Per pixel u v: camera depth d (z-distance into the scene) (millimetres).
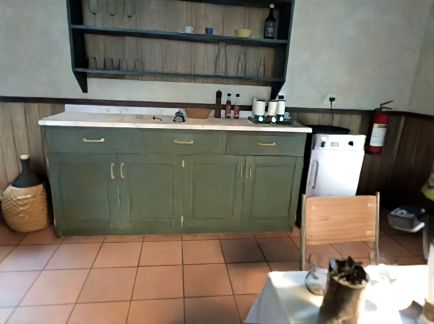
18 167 2429
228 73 2416
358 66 2557
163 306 1565
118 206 2114
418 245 2309
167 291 1676
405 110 2739
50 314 1477
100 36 2213
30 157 2418
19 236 2150
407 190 2713
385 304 555
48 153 1940
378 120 2544
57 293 1620
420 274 750
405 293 588
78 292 1636
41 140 2390
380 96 2665
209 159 2100
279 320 653
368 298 570
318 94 2583
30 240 2107
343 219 1138
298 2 2339
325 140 2225
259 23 2334
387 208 2946
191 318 1497
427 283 516
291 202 2293
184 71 2366
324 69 2525
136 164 2049
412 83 2669
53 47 2204
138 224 2176
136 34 2107
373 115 2594
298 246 2207
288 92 2542
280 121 2195
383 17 2462
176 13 2235
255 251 2115
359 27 2460
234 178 2178
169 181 2112
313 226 1105
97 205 2094
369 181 2914
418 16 2498
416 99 2624
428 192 473
